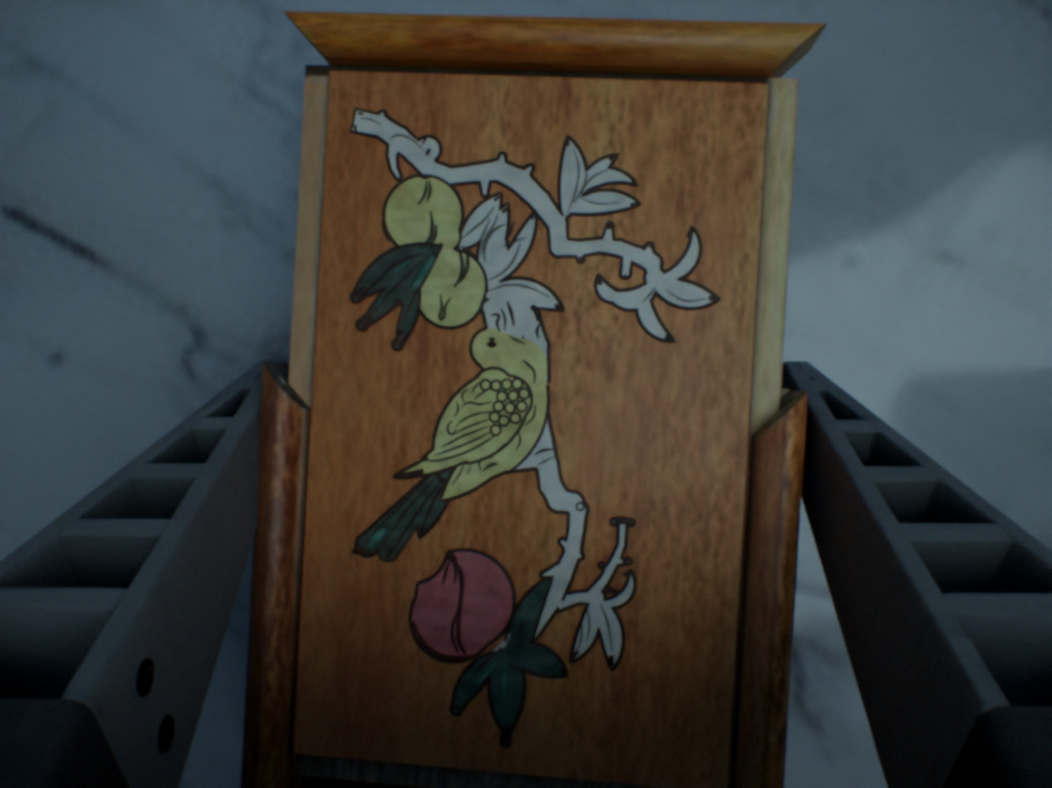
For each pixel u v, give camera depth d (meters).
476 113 0.132
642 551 0.130
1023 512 0.182
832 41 0.185
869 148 0.184
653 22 0.128
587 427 0.131
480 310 0.132
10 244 0.199
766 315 0.132
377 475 0.133
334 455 0.134
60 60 0.198
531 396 0.131
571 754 0.131
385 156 0.133
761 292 0.132
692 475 0.129
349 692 0.134
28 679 0.101
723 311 0.129
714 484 0.129
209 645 0.113
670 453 0.130
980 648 0.096
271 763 0.133
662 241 0.130
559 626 0.131
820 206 0.185
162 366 0.196
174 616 0.102
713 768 0.129
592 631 0.131
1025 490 0.182
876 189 0.184
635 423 0.130
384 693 0.133
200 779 0.196
